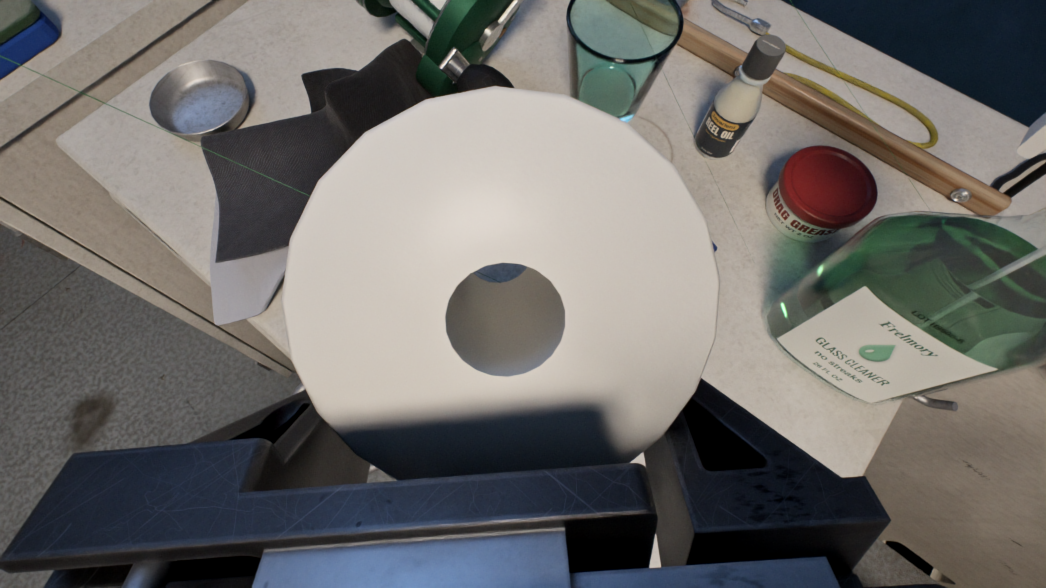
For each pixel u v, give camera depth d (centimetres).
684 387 10.1
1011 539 79.7
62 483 7.8
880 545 111.1
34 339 126.0
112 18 48.6
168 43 53.3
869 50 58.5
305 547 7.0
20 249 134.6
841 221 37.9
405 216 8.9
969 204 42.5
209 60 45.8
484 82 35.6
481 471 10.4
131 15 48.8
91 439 117.7
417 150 8.6
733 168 44.4
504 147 8.7
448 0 37.8
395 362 9.7
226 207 42.1
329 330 9.4
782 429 36.5
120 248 63.2
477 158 8.7
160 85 45.1
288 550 7.0
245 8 50.6
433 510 6.9
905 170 43.8
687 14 60.3
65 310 128.7
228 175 42.7
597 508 6.7
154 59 53.2
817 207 38.6
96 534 7.1
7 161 48.4
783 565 6.8
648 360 9.9
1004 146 53.9
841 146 45.3
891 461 85.2
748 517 9.0
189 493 7.5
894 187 43.8
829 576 6.6
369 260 9.1
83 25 48.2
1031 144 20.2
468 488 7.1
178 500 7.4
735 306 39.8
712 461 11.4
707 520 9.0
